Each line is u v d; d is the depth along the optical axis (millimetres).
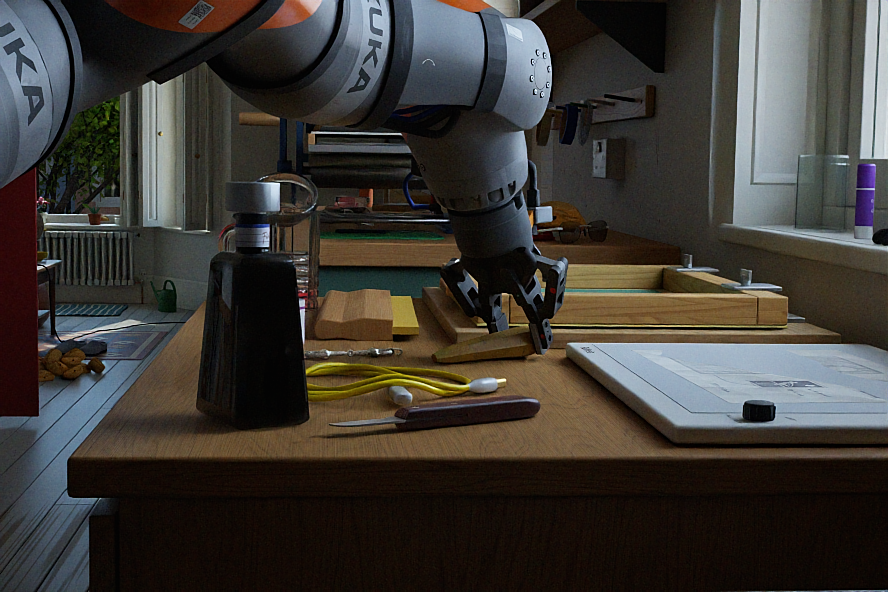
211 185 9130
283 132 2702
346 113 1101
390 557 930
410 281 2320
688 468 931
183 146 9032
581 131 3148
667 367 1227
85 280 9633
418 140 1254
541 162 4007
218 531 918
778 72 2064
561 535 938
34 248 5234
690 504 944
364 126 1134
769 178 2076
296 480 909
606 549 942
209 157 9102
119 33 891
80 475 897
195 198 9096
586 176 3320
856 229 1704
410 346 1462
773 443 966
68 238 9589
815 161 2082
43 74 768
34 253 5236
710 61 2254
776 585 955
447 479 918
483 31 1154
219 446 938
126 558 915
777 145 2075
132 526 913
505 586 939
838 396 1084
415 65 1110
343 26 1024
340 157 2498
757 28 2053
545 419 1057
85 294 9730
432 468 916
